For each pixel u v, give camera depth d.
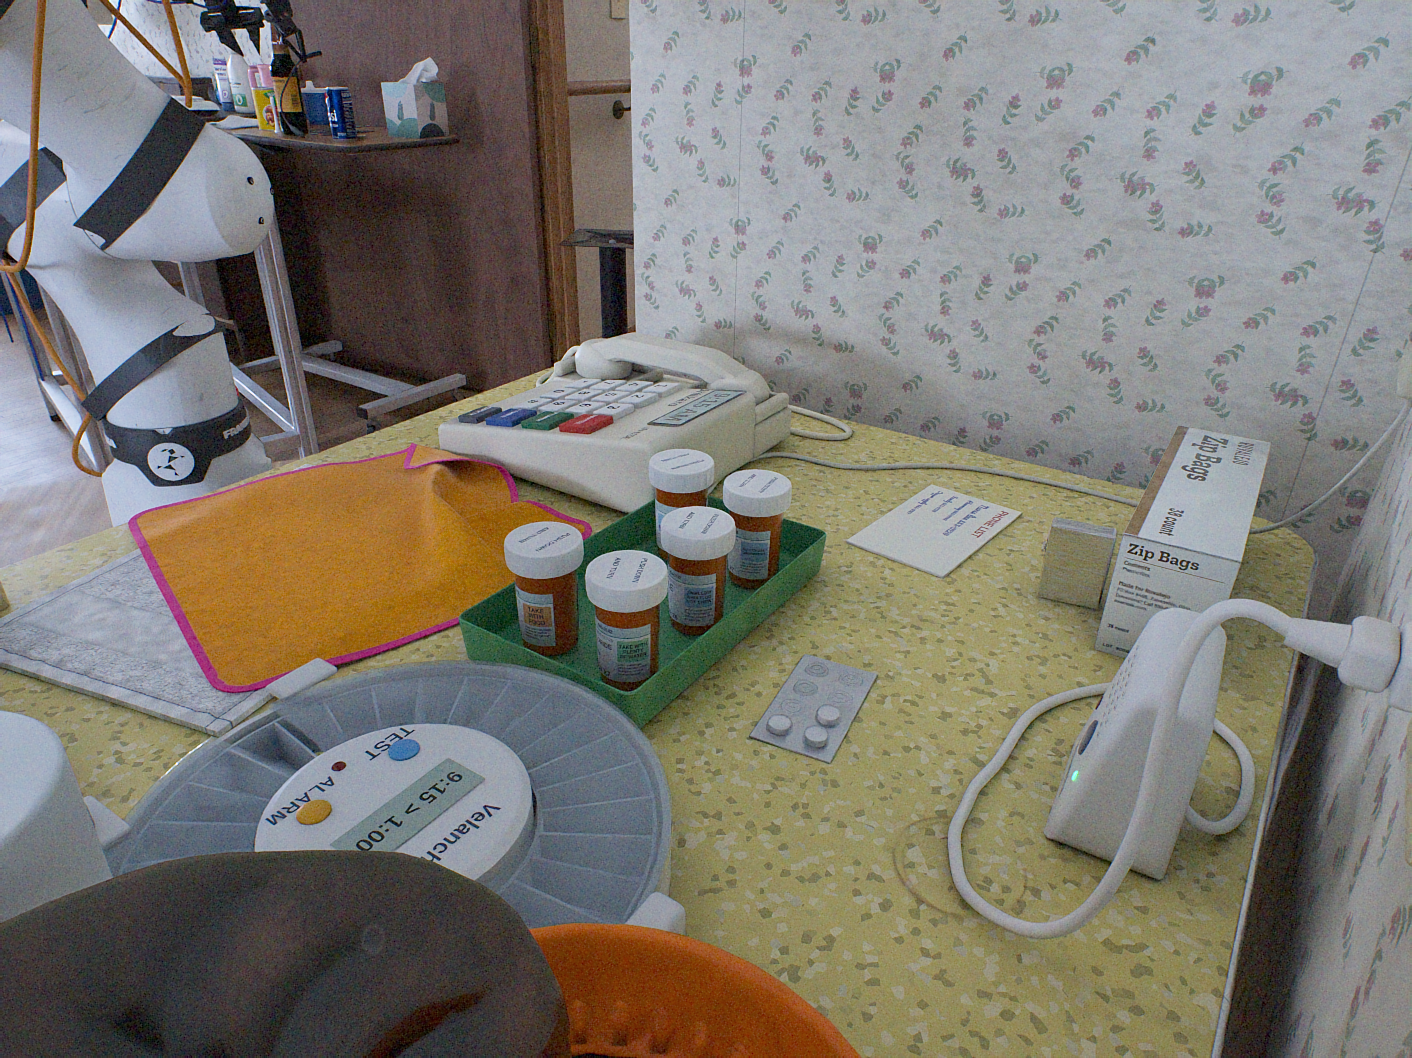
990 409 0.859
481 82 2.631
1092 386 0.801
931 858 0.414
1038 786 0.455
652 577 0.482
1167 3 0.673
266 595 0.585
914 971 0.364
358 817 0.366
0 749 0.184
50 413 2.810
